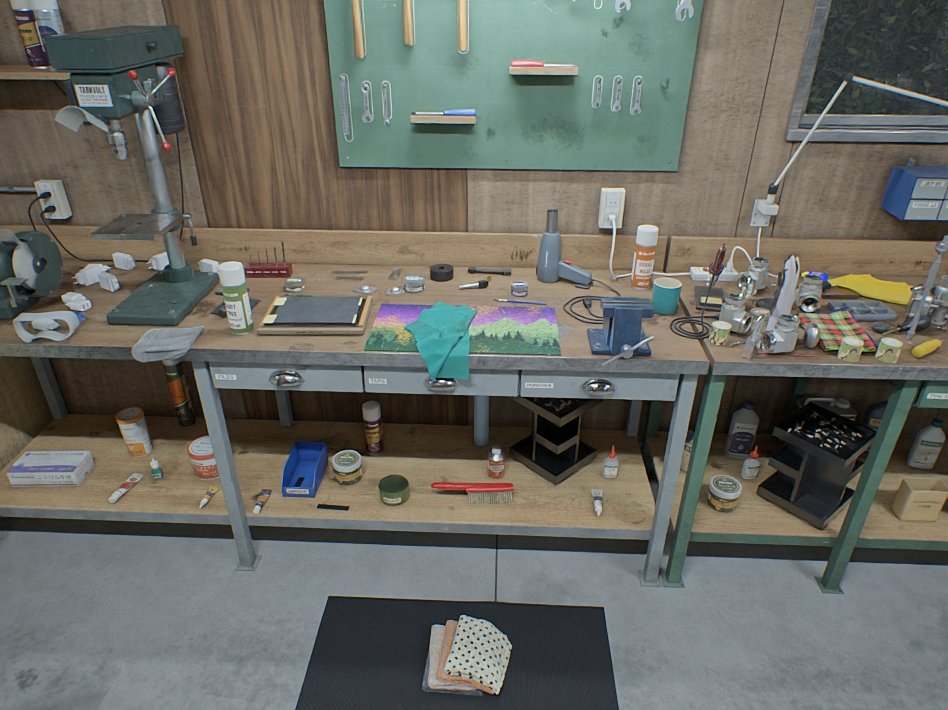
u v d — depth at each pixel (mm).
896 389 1853
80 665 1976
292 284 2140
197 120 2161
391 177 2223
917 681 1935
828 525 2202
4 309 1958
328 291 2163
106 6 2005
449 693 1895
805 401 2372
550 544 2399
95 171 2261
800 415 2250
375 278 2257
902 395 1833
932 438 2387
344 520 2222
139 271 2308
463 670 1877
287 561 2328
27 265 1919
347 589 2222
